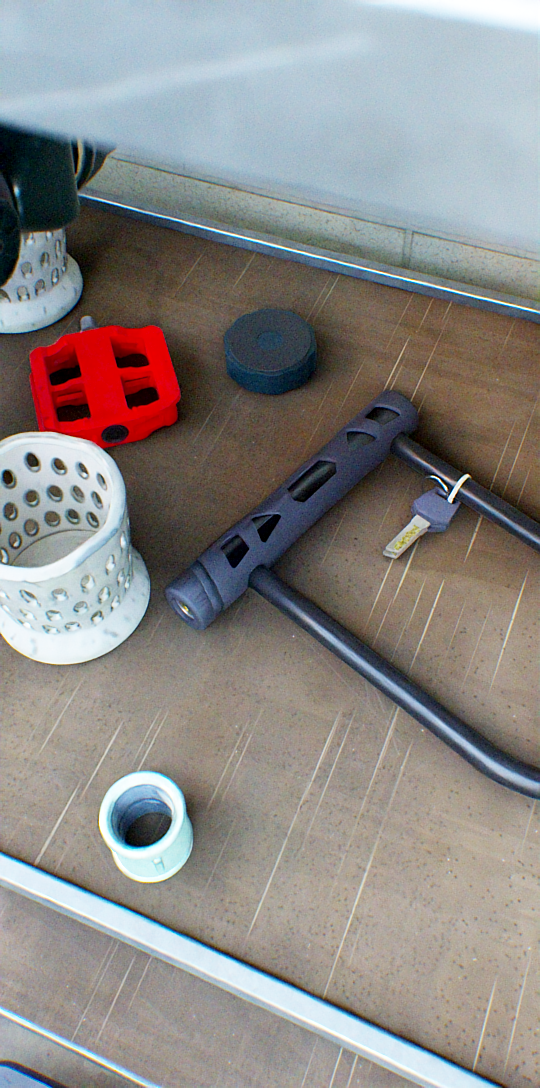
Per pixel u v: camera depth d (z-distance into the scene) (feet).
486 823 1.806
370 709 1.936
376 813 1.821
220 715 1.939
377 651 2.007
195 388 2.435
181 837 1.713
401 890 1.745
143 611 2.055
